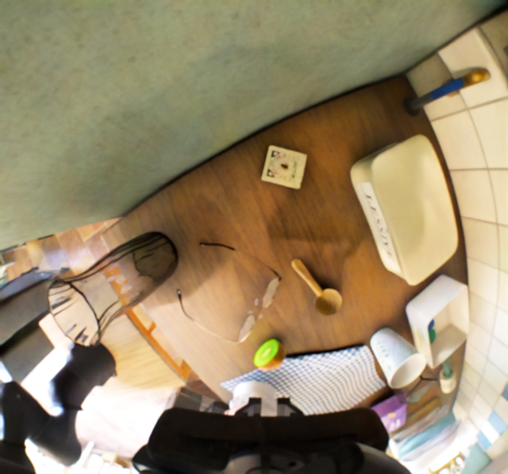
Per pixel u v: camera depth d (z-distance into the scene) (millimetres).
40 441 159
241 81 140
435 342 354
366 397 401
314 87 219
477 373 319
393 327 363
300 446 113
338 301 332
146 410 1574
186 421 143
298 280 345
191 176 319
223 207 327
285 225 330
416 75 249
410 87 280
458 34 114
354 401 403
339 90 270
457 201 316
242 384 375
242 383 377
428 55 195
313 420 143
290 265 341
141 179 232
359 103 293
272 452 98
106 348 511
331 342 367
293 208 326
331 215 326
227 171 317
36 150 72
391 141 303
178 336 368
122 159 156
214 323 361
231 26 75
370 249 335
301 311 355
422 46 156
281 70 147
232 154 313
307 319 358
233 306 355
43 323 517
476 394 310
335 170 314
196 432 129
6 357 559
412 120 293
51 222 158
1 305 637
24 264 1326
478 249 289
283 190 321
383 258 330
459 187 293
